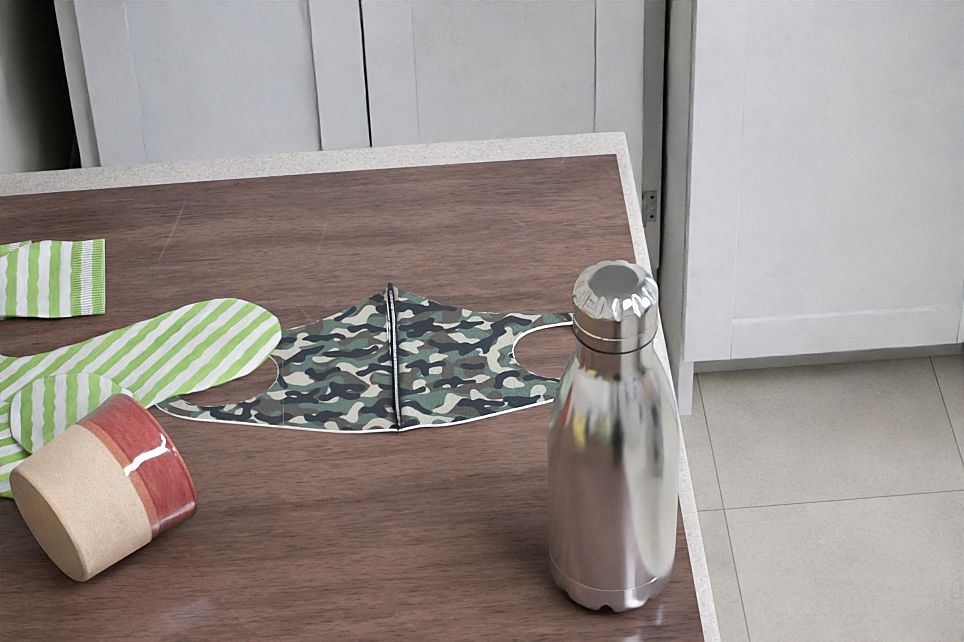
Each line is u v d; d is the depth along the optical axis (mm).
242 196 1562
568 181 1567
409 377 1413
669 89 2553
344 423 1381
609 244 1513
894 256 2542
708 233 2487
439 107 2546
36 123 2722
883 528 2553
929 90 2385
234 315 1461
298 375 1416
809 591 2482
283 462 1359
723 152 2411
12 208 1558
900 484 2606
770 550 2532
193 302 1475
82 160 2567
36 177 1587
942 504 2580
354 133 2551
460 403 1394
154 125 2529
